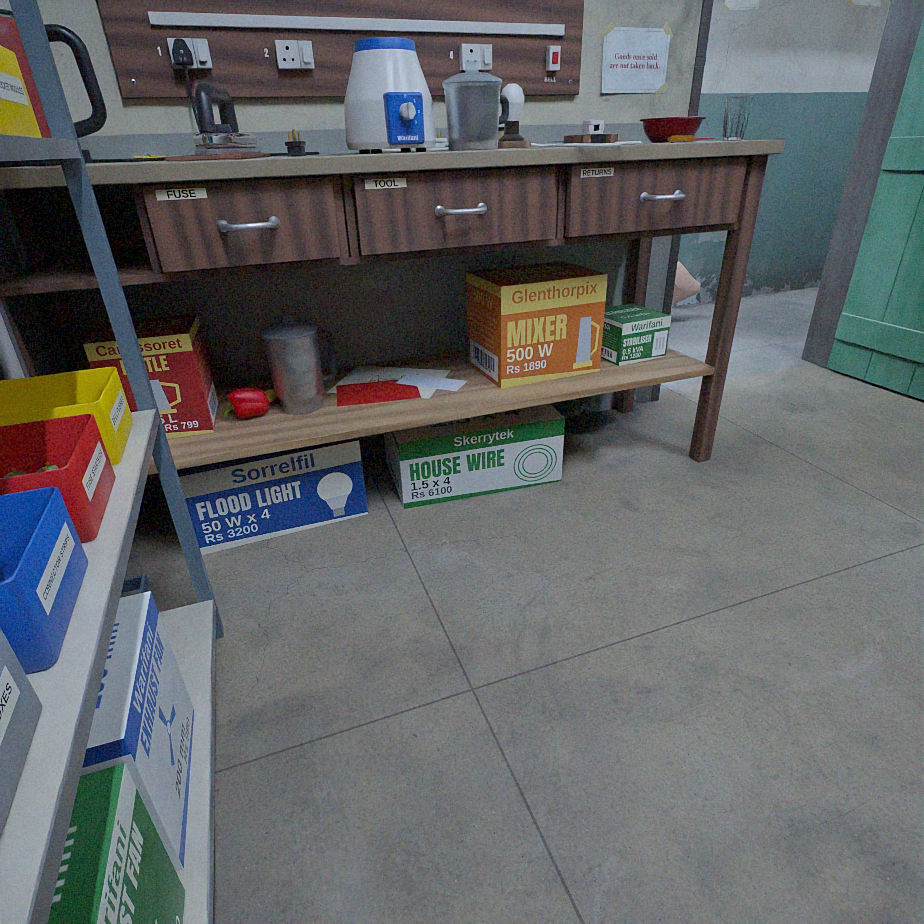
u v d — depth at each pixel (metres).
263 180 1.045
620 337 1.614
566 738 0.962
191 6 1.242
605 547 1.409
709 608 1.217
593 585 1.290
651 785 0.888
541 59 1.522
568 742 0.955
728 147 1.308
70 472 0.590
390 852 0.814
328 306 1.628
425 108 1.138
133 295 1.454
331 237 1.124
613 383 1.534
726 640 1.138
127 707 0.630
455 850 0.814
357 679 1.081
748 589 1.264
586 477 1.704
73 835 0.513
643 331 1.634
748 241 1.474
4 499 0.540
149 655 0.736
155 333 1.235
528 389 1.514
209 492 1.369
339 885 0.780
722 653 1.110
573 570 1.337
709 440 1.734
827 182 3.398
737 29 2.828
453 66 1.460
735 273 1.503
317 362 1.387
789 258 3.544
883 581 1.274
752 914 0.737
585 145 1.184
